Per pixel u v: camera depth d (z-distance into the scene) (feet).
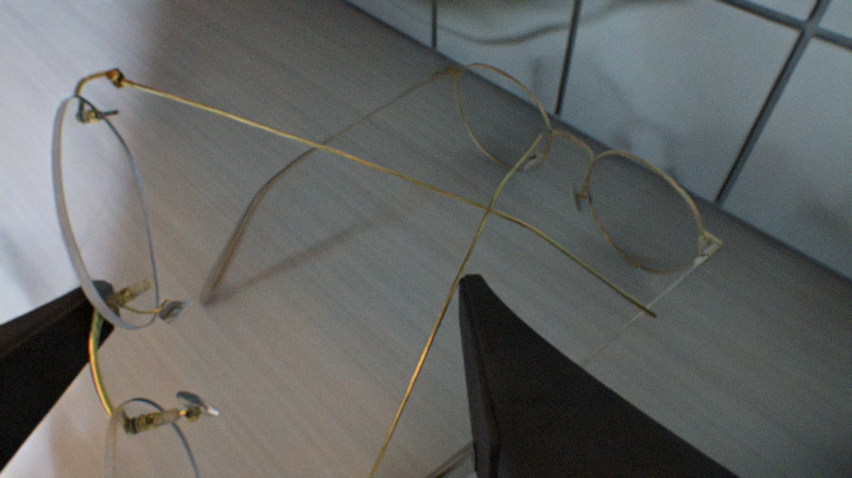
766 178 0.754
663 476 0.207
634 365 0.695
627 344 0.712
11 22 1.185
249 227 0.840
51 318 0.363
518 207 0.853
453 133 0.955
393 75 1.054
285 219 0.848
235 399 0.680
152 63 1.091
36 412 0.342
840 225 0.720
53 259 0.812
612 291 0.760
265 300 0.763
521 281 0.772
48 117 1.001
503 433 0.238
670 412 0.659
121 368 0.707
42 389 0.347
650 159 0.868
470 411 0.331
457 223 0.836
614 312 0.740
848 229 0.716
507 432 0.237
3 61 1.103
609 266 0.784
